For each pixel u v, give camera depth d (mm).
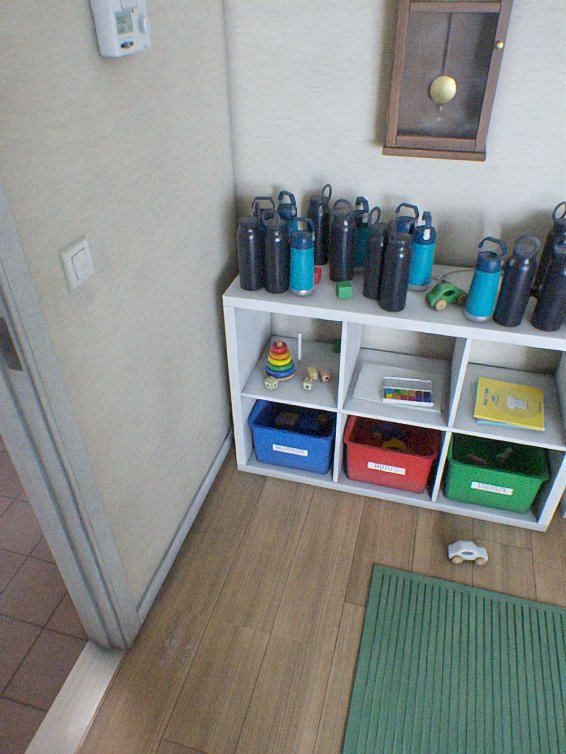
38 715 1477
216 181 1738
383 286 1589
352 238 1683
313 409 2336
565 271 1414
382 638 1621
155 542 1703
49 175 996
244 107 1747
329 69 1619
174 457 1746
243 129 1788
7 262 912
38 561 1854
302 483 2110
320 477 2085
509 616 1669
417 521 1961
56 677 1554
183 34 1392
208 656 1594
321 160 1777
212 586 1771
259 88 1702
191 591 1758
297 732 1435
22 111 910
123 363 1351
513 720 1444
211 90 1601
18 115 903
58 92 986
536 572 1793
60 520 1267
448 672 1542
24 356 1004
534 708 1466
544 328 1517
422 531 1927
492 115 1574
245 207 1943
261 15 1586
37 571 1824
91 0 1026
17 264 935
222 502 2042
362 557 1848
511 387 1894
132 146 1244
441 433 1989
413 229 1676
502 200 1698
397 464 1950
